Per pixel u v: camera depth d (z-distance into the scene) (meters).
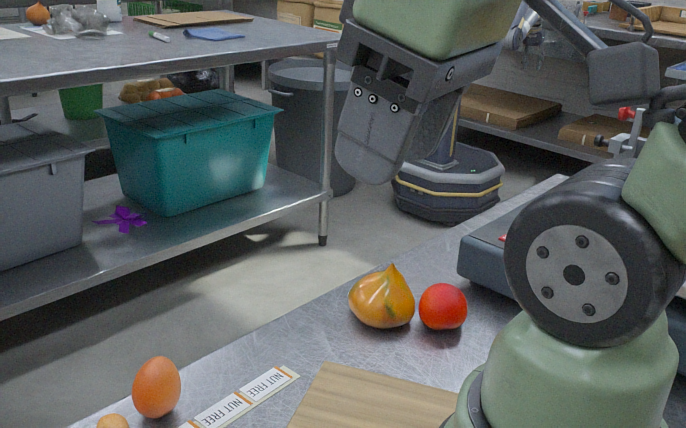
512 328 0.330
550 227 0.288
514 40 2.459
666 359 0.310
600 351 0.295
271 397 0.622
